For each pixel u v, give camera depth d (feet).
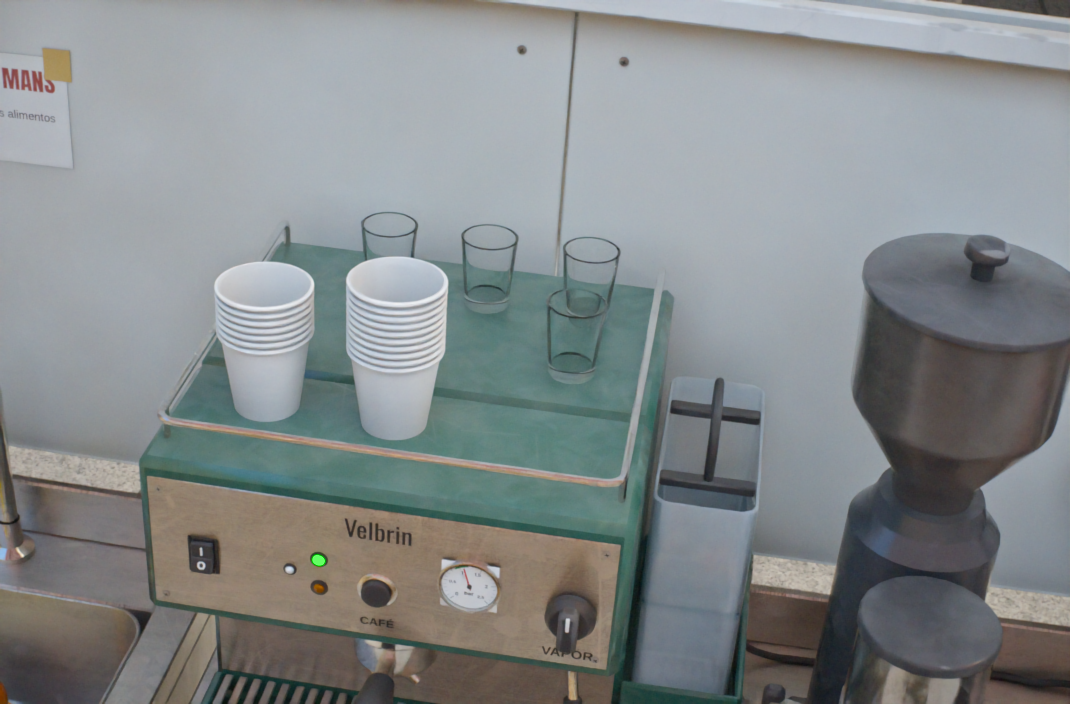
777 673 4.796
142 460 3.499
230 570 3.591
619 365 3.946
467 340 4.001
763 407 4.284
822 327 4.412
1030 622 4.759
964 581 3.859
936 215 4.199
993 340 3.430
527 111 4.227
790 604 4.823
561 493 3.476
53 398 4.927
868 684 3.680
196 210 4.522
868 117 4.095
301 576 3.568
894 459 3.766
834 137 4.136
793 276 4.349
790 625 4.862
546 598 3.495
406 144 4.326
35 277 4.715
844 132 4.125
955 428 3.558
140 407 4.893
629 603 4.038
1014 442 3.584
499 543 3.440
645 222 4.336
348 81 4.259
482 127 4.269
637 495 3.507
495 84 4.203
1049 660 4.787
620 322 4.127
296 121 4.340
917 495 3.836
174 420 3.457
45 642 4.973
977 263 3.574
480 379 3.850
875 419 3.681
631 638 4.695
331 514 3.469
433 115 4.272
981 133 4.069
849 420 4.545
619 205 4.322
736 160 4.208
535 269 4.456
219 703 4.235
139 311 4.720
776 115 4.130
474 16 4.119
